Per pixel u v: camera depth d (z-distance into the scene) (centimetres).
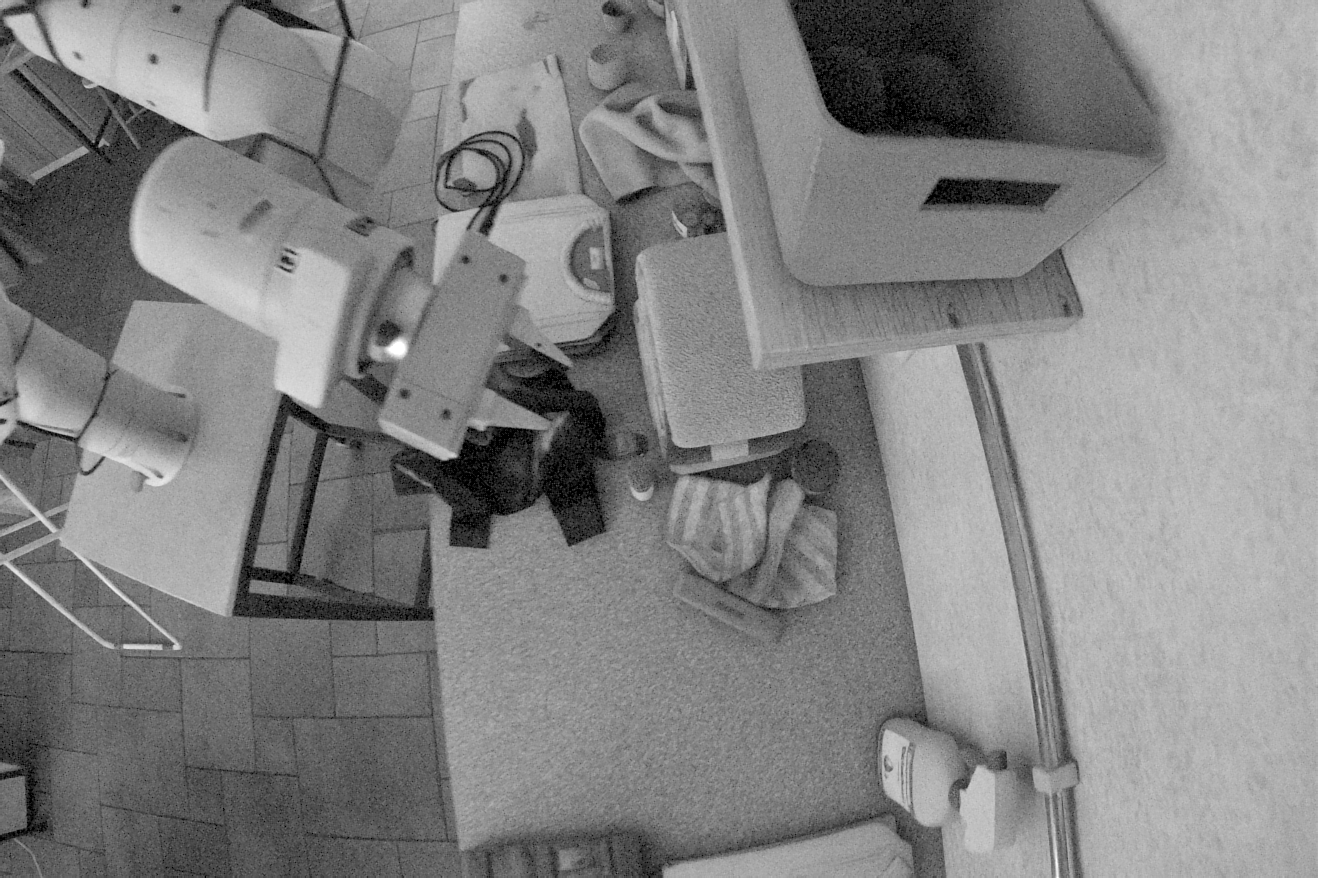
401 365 33.6
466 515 69.7
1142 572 28.8
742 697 64.0
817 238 26.9
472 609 66.7
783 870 55.7
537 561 68.6
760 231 33.5
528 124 89.0
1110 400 31.0
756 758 61.8
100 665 139.2
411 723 141.6
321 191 37.0
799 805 60.0
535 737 62.3
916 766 50.3
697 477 70.7
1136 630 29.2
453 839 132.2
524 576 68.0
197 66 29.4
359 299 30.8
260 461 70.6
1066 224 25.8
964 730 53.4
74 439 51.0
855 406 74.8
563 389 73.8
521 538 69.4
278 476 161.8
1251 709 19.8
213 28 29.3
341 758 137.3
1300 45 14.0
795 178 25.8
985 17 32.0
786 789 60.7
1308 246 15.9
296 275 27.5
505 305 37.2
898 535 69.4
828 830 58.5
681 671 64.9
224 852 125.0
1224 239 20.6
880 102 32.3
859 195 23.0
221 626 146.7
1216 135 19.7
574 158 86.6
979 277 31.8
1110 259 29.3
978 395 43.8
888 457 70.4
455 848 131.4
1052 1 25.7
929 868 57.1
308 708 141.1
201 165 27.2
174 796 128.7
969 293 32.5
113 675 138.7
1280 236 17.3
